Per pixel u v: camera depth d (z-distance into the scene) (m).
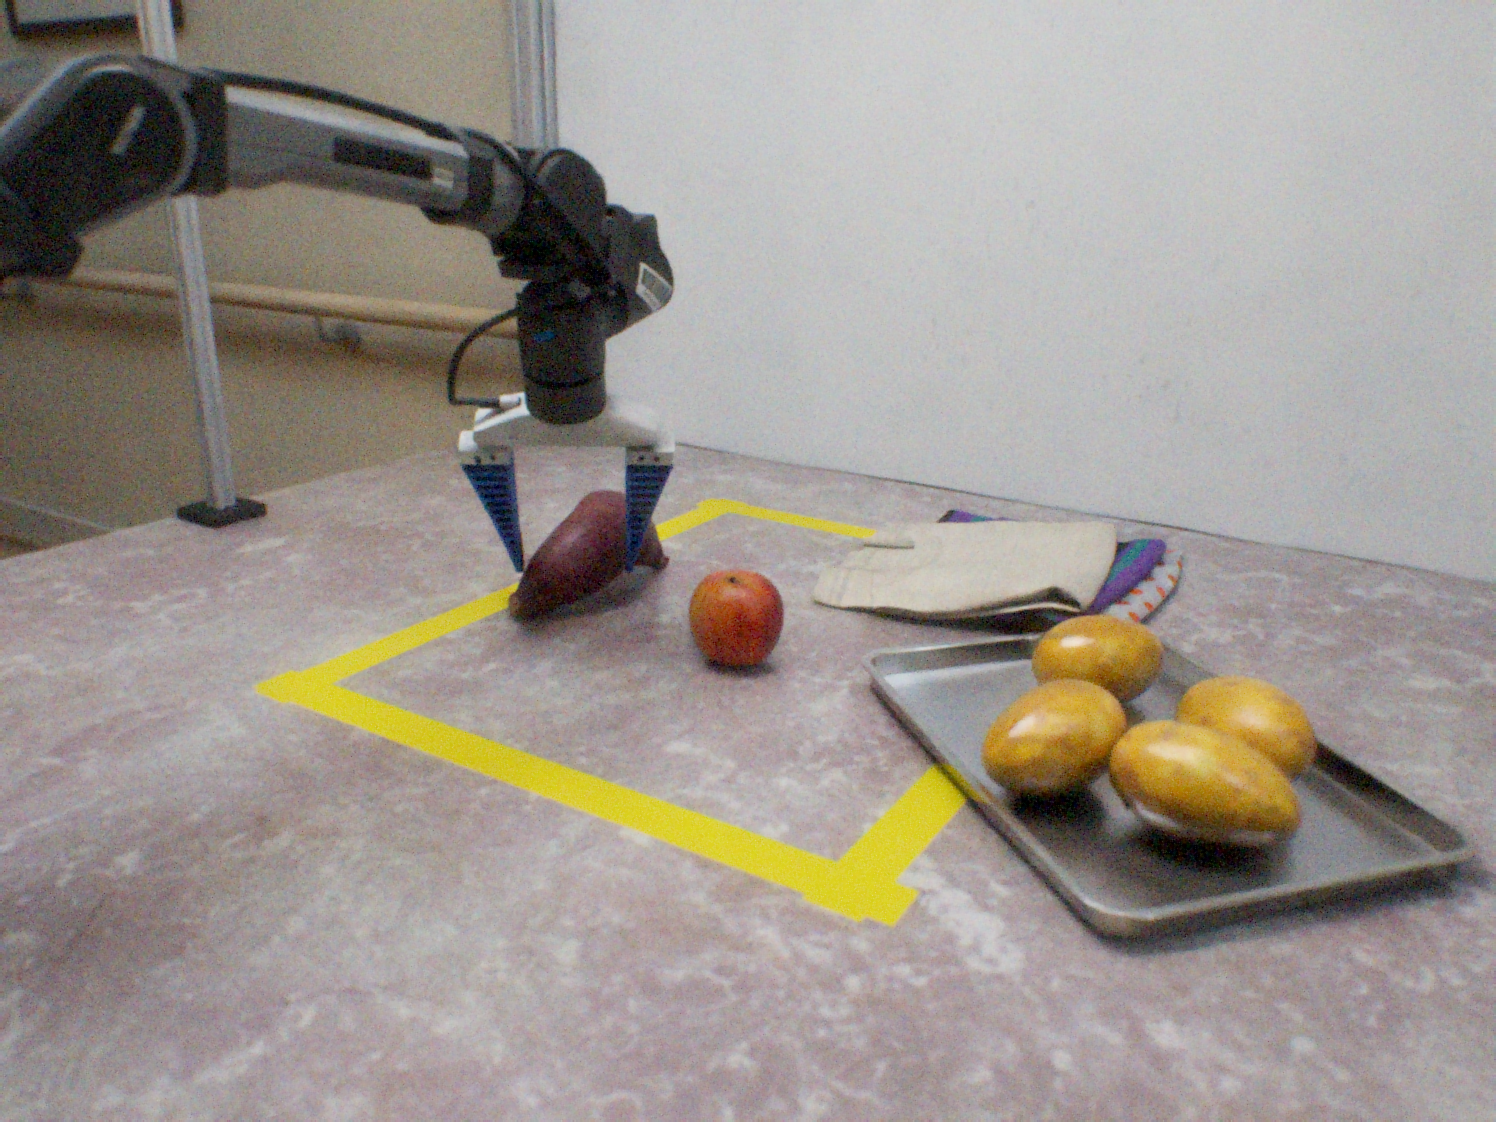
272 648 0.833
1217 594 0.986
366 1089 0.440
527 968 0.508
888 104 1.211
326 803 0.634
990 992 0.500
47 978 0.495
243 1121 0.424
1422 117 0.969
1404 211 0.994
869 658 0.791
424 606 0.918
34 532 2.604
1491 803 0.662
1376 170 0.996
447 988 0.495
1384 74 0.973
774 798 0.650
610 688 0.782
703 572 1.010
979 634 0.888
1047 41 1.108
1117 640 0.734
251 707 0.743
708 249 1.376
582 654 0.835
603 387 0.792
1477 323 0.986
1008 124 1.150
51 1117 0.424
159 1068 0.448
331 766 0.673
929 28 1.167
